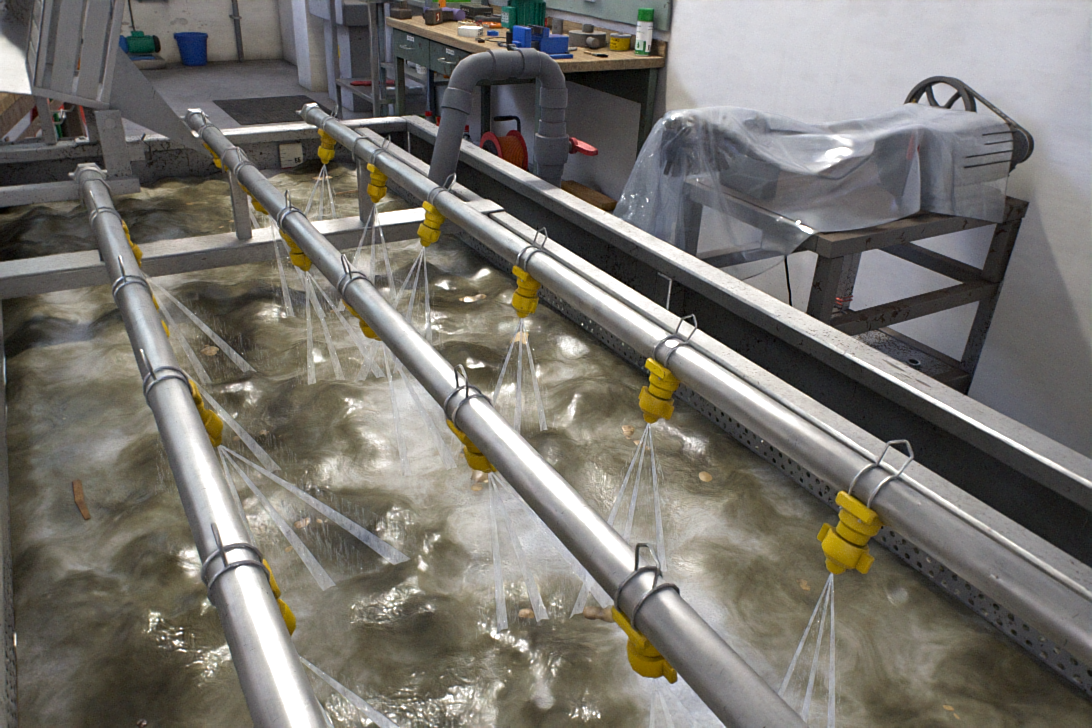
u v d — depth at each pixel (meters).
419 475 1.037
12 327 1.331
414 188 1.282
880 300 2.708
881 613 0.845
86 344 1.293
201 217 1.849
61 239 1.671
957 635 0.820
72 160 1.982
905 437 1.128
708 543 0.933
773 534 0.962
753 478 1.051
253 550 0.536
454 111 1.726
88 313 1.383
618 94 3.636
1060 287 1.958
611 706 0.724
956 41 2.311
